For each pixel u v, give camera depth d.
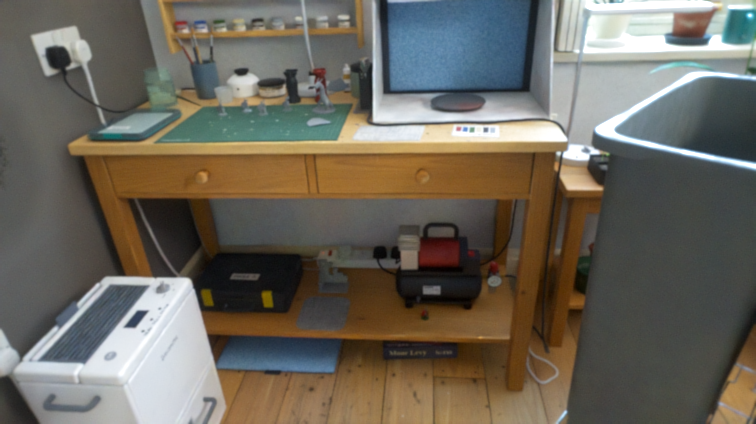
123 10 1.352
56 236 1.112
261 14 1.421
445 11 1.252
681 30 1.373
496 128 1.082
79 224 1.186
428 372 1.456
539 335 1.566
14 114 0.995
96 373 0.874
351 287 1.596
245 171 1.126
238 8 1.419
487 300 1.509
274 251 1.802
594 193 1.249
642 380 0.815
